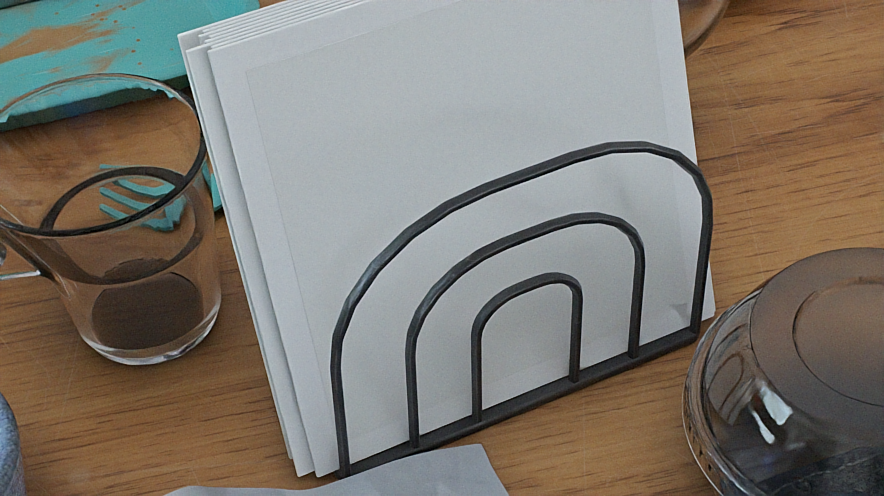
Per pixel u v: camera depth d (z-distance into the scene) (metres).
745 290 0.690
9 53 0.798
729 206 0.723
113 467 0.636
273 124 0.568
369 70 0.576
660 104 0.629
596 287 0.646
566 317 0.645
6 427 0.587
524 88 0.603
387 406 0.626
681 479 0.626
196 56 0.553
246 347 0.675
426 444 0.635
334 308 0.602
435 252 0.611
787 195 0.727
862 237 0.709
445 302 0.621
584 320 0.649
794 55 0.790
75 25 0.811
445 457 0.630
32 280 0.702
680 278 0.661
